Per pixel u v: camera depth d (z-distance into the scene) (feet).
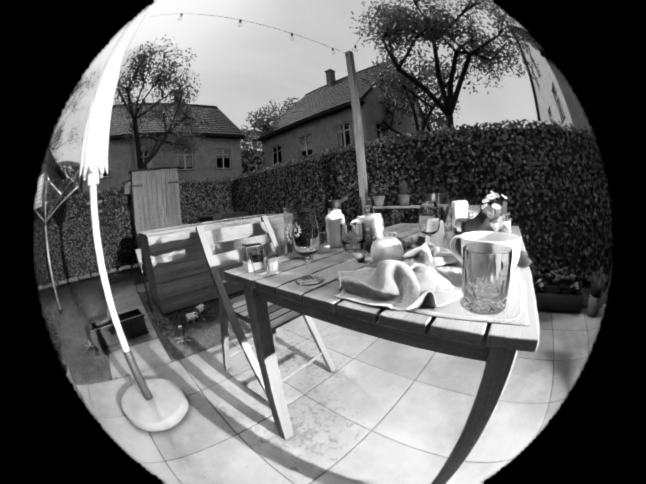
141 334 5.324
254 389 3.729
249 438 2.616
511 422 2.009
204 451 2.215
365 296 1.432
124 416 2.332
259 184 15.616
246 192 16.883
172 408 2.764
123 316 5.381
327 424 2.915
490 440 1.884
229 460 2.145
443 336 0.999
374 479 1.853
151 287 7.916
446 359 4.029
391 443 2.416
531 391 2.402
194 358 4.583
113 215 11.873
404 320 1.127
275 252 4.486
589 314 3.238
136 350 4.557
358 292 1.473
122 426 2.042
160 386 3.214
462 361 3.848
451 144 7.684
